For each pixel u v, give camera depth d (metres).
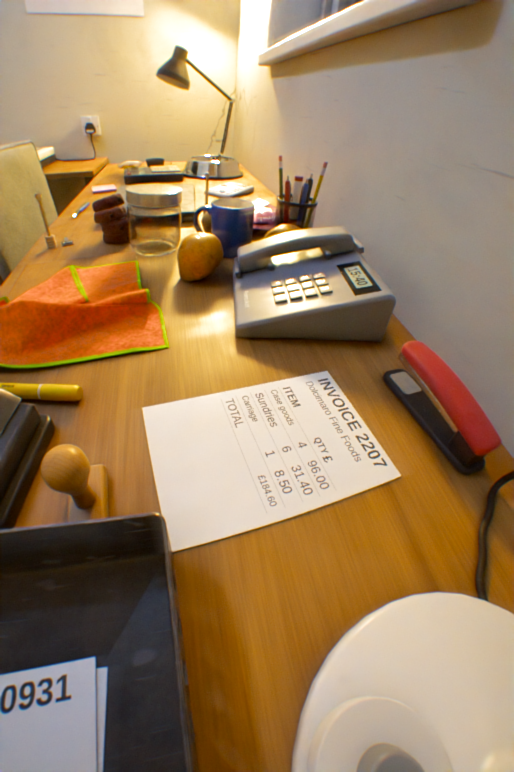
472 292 0.347
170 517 0.246
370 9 0.378
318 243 0.473
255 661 0.179
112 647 0.175
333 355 0.409
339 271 0.452
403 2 0.320
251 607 0.203
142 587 0.203
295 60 0.731
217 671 0.174
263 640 0.188
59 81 1.270
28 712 0.145
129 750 0.140
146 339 0.402
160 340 0.405
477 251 0.332
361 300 0.393
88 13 1.130
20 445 0.249
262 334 0.416
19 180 0.883
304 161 0.767
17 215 0.883
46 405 0.318
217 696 0.164
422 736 0.130
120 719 0.150
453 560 0.229
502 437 0.323
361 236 0.569
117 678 0.163
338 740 0.129
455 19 0.299
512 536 0.243
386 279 0.513
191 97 1.432
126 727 0.147
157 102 1.418
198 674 0.172
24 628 0.176
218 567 0.221
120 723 0.148
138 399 0.335
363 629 0.182
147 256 0.595
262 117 1.064
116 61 1.269
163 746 0.143
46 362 0.357
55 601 0.190
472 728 0.132
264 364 0.388
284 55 0.712
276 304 0.423
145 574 0.210
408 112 0.398
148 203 0.514
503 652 0.164
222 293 0.503
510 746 0.124
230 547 0.233
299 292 0.425
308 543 0.238
